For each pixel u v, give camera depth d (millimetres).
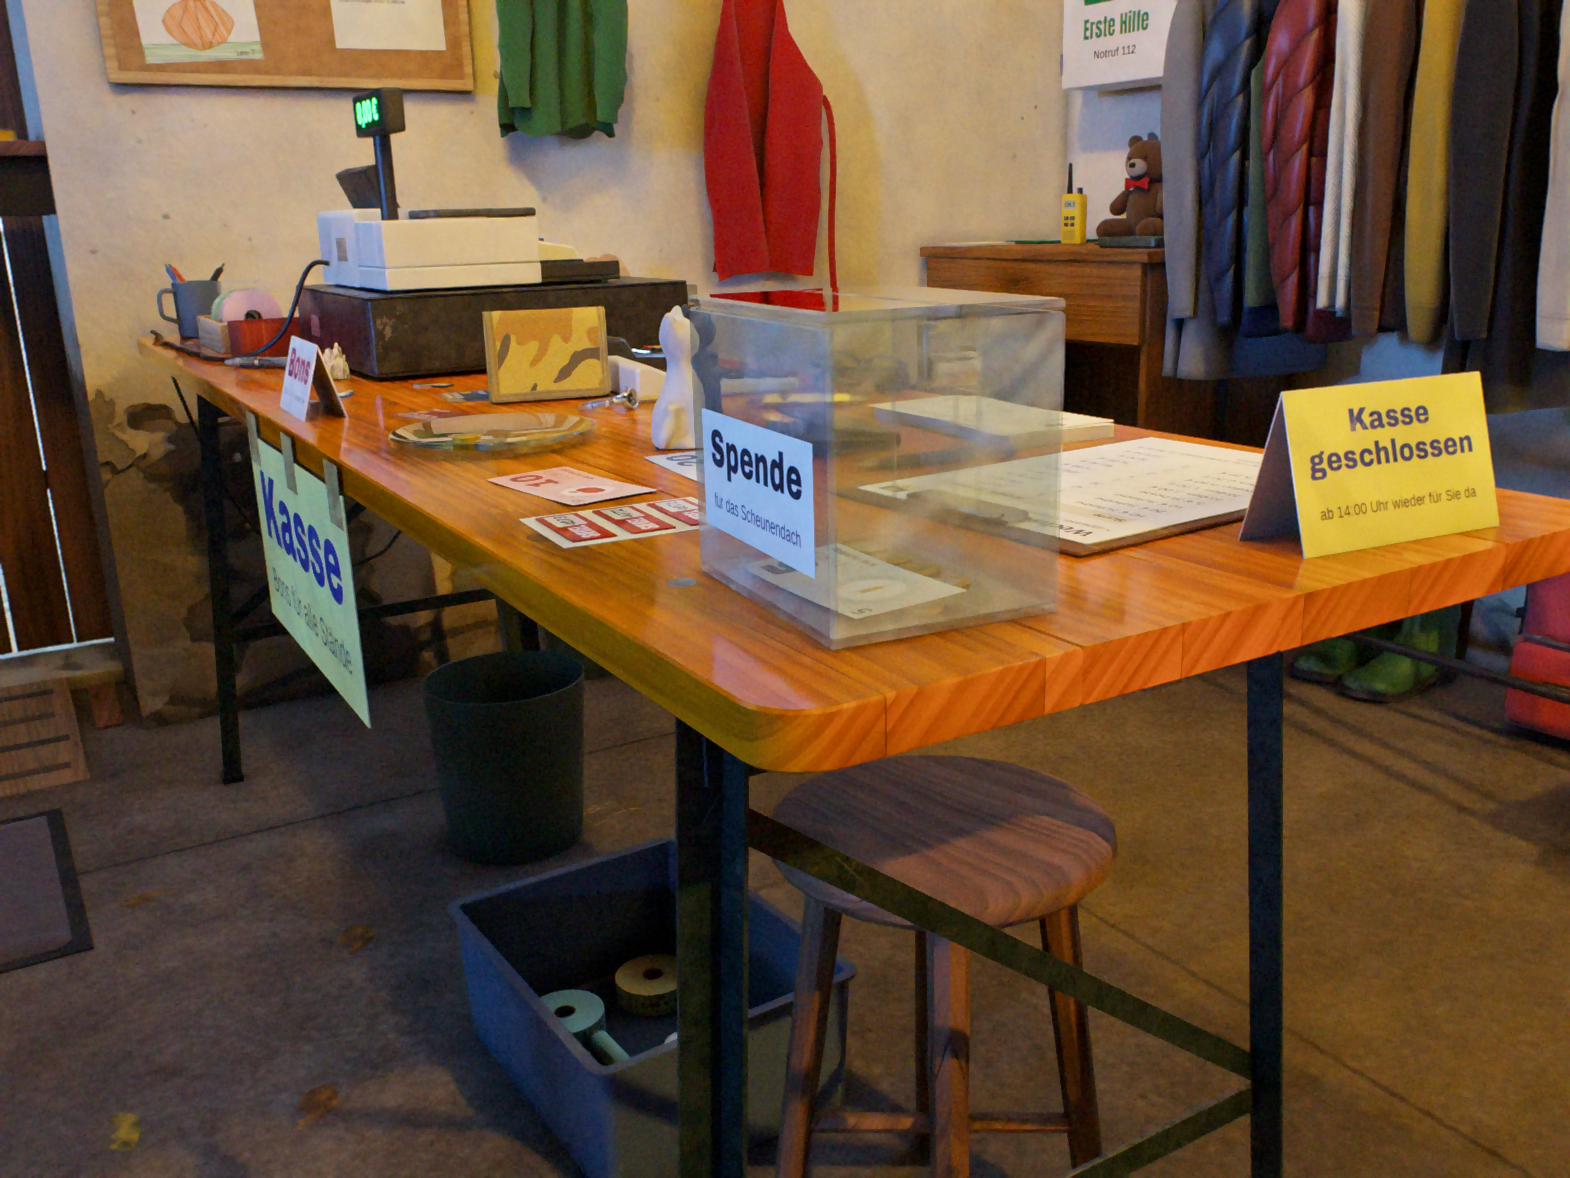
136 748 2560
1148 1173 1375
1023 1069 1545
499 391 1384
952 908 864
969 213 3406
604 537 802
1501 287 2030
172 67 2406
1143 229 3107
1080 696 593
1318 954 1764
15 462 2914
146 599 2613
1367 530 739
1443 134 2020
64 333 2824
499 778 2010
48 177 2420
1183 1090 1502
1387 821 2133
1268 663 960
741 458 650
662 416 1090
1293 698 2665
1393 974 1715
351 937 1862
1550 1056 1545
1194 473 931
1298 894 1917
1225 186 2377
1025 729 2543
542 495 930
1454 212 2026
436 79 2645
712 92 2918
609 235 2929
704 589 691
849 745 531
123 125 2409
